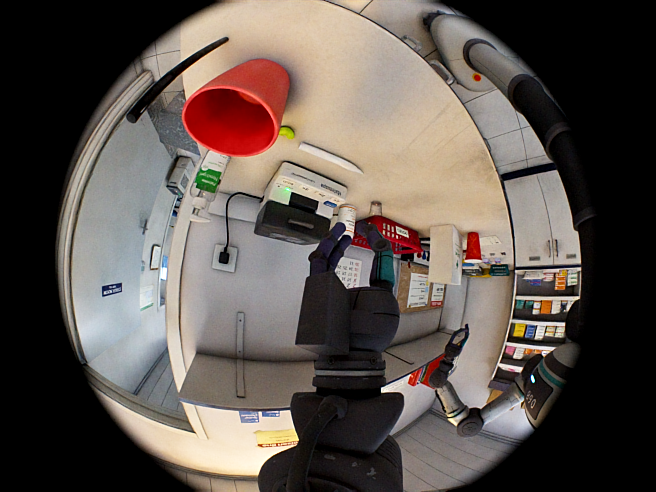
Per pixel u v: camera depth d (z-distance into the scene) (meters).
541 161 0.400
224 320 0.482
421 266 0.953
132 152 0.456
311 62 0.097
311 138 0.237
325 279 0.067
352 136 0.221
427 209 0.415
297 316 0.607
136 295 0.845
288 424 0.523
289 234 0.386
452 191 0.293
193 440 0.245
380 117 0.171
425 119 0.149
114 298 0.496
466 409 0.200
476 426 0.131
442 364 0.331
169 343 0.352
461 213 0.373
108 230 0.425
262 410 0.274
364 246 0.727
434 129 0.160
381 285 0.093
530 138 0.340
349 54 0.084
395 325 0.076
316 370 0.068
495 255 0.675
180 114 0.501
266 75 0.083
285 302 0.590
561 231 0.323
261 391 0.345
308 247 0.643
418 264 0.962
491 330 1.044
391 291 0.093
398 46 0.060
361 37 0.059
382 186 0.358
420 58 0.066
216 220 0.491
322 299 0.061
